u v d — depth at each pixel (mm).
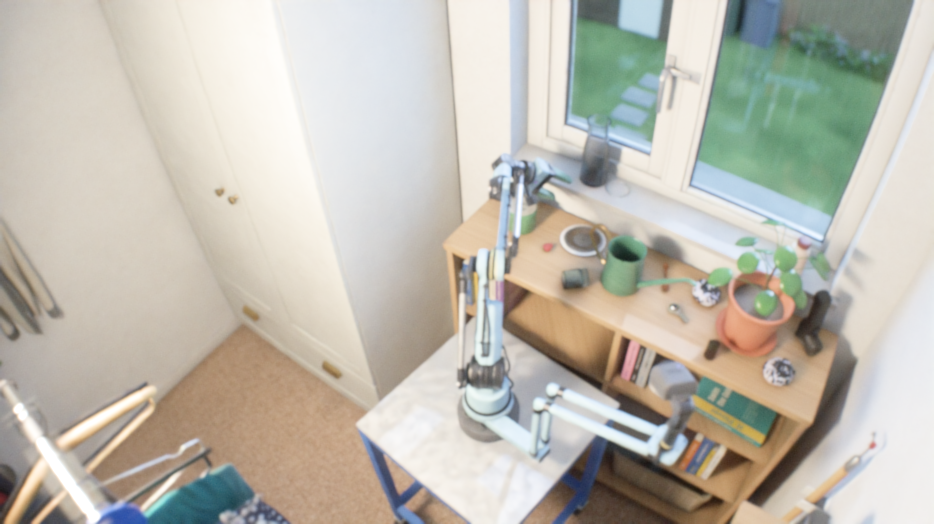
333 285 1775
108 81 1766
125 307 2211
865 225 1210
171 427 2441
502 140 1791
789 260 1152
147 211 2132
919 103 961
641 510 2096
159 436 2410
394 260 1895
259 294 2306
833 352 1385
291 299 2105
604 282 1571
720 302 1527
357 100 1446
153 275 2276
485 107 1744
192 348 2619
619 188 1695
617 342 1581
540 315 1906
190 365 2631
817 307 1310
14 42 1422
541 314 1908
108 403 949
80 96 1701
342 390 2401
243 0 1160
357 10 1306
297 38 1203
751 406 1597
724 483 1754
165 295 2369
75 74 1650
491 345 1343
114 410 939
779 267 1157
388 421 1548
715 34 1271
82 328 2062
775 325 1298
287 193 1596
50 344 1955
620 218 1700
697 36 1297
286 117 1340
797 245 1377
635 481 2058
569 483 1990
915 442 758
